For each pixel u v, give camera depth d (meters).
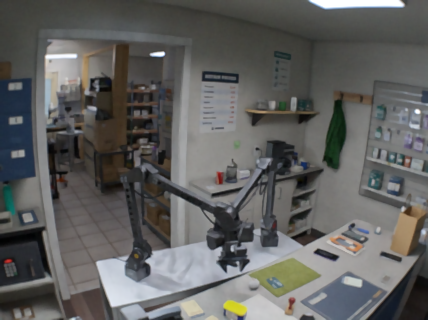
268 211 1.735
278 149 3.162
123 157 5.271
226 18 2.613
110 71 7.264
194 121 2.697
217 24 2.573
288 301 1.160
